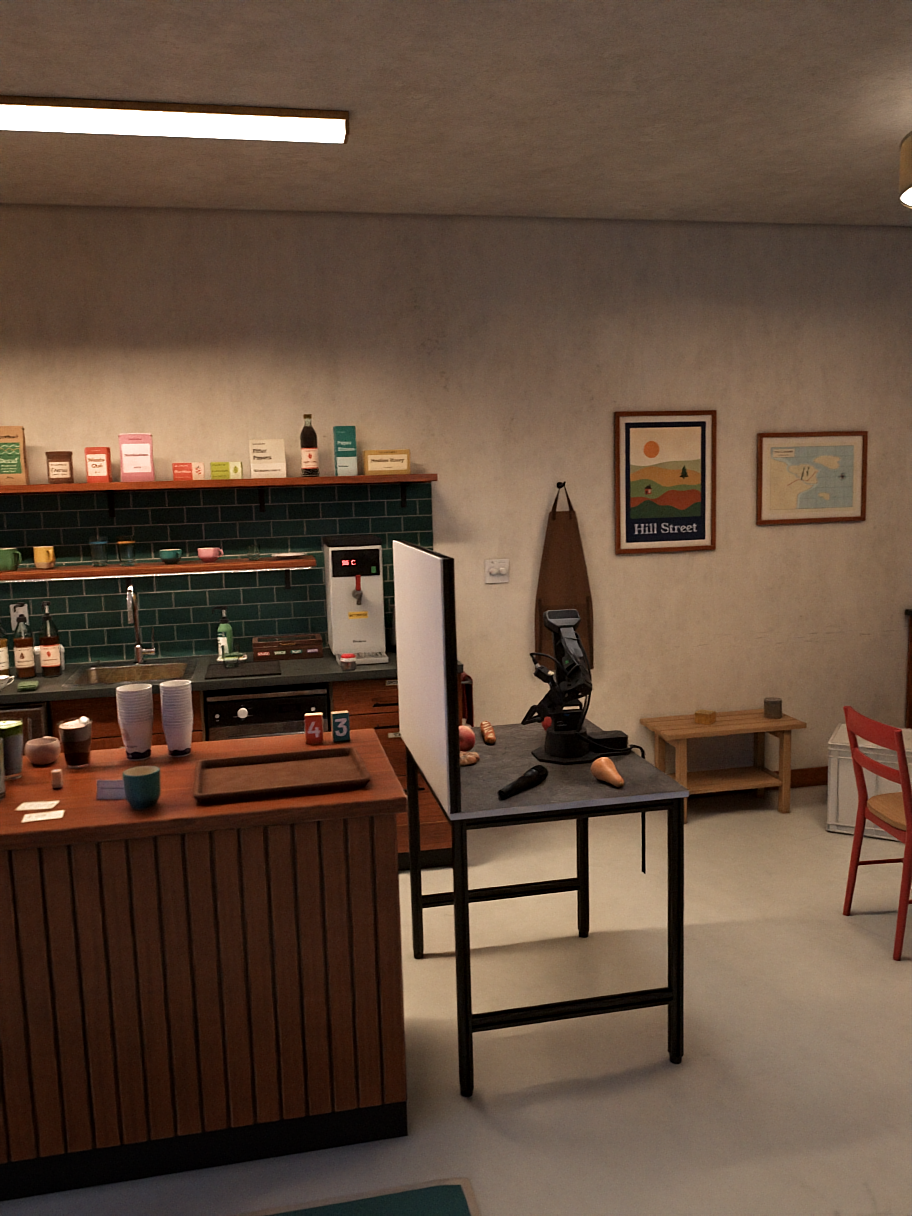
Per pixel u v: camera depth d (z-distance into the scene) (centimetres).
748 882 397.2
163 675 425.1
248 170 371.5
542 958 339.3
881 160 381.5
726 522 488.2
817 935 350.3
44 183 380.1
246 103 306.5
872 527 504.9
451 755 250.5
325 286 435.4
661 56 280.8
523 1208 223.4
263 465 427.0
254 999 233.7
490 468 460.7
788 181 405.7
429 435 452.9
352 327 440.0
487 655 471.7
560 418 464.5
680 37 268.9
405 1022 301.7
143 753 267.9
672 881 269.2
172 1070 233.2
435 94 303.6
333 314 437.6
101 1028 227.1
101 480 413.2
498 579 467.5
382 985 239.8
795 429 489.5
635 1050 283.5
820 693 510.8
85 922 223.4
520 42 269.1
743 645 498.4
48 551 410.9
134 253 417.9
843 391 492.3
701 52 278.9
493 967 334.1
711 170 387.9
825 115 331.3
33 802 233.7
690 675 494.5
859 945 342.1
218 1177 236.3
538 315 456.3
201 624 441.8
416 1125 253.3
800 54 282.1
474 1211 222.2
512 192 410.0
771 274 476.9
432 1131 250.7
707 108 321.8
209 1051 233.0
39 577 403.2
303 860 231.9
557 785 272.9
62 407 419.7
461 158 364.8
